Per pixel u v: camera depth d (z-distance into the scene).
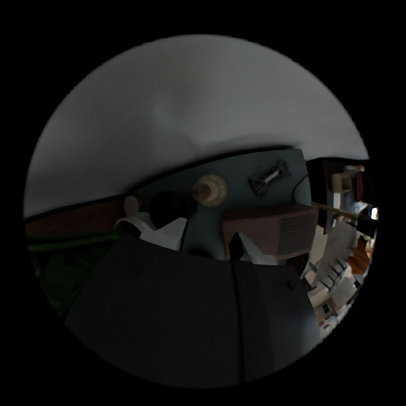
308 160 0.423
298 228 0.154
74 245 0.060
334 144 0.097
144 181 0.306
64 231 0.115
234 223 0.183
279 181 0.220
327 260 0.816
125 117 0.054
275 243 0.173
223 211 0.260
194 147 0.178
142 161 0.165
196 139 0.148
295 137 0.140
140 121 0.069
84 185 0.123
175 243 0.055
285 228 0.161
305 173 0.192
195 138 0.143
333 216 0.325
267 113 0.081
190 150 0.188
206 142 0.166
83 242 0.075
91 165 0.089
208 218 0.283
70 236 0.068
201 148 0.190
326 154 0.223
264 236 0.175
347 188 0.204
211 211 0.277
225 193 0.252
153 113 0.065
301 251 0.161
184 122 0.096
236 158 0.234
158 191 0.297
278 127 0.113
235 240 0.090
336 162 0.238
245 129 0.130
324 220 0.389
